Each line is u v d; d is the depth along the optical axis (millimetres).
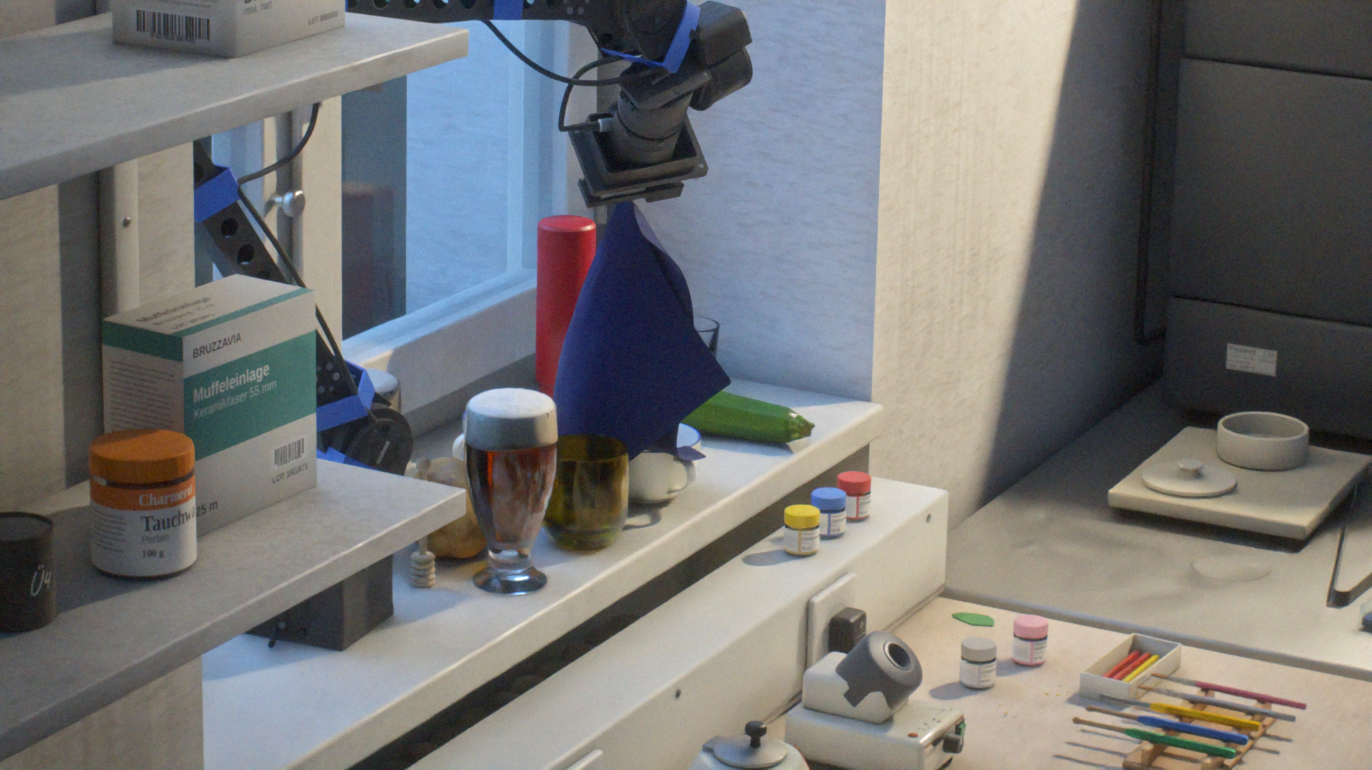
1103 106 3703
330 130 2791
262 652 2512
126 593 1863
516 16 2565
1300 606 3182
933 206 3289
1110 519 3420
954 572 3251
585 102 3219
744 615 2777
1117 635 3040
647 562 2778
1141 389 3948
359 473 2087
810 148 3188
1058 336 3663
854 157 3168
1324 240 3634
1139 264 3691
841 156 3174
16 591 1791
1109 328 3815
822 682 2716
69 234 2033
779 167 3207
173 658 1796
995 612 3090
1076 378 3734
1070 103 3606
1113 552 3321
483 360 3102
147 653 1776
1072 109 3614
